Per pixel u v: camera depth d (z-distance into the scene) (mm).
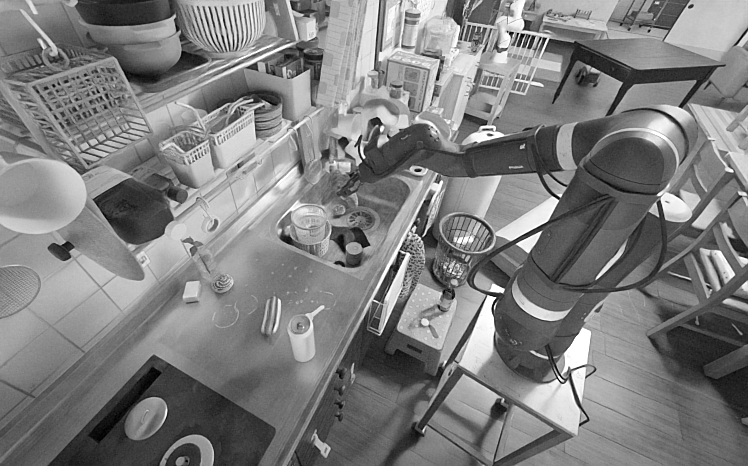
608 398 1691
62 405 822
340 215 1626
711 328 2019
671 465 1499
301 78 946
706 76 3525
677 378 1786
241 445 779
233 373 899
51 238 698
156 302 1003
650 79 3344
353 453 1462
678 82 5073
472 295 2090
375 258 1214
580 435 1564
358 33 1003
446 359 1787
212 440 782
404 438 1514
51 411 808
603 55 3449
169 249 1005
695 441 1574
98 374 878
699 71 3457
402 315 1707
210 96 950
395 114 1733
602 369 1797
